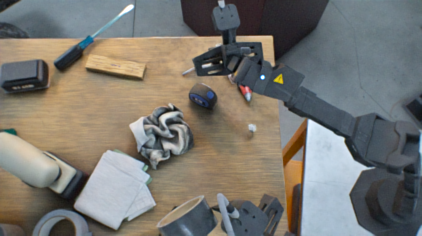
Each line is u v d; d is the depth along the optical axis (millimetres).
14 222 818
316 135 1065
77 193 841
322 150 1048
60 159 826
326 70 1958
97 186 819
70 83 944
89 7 2121
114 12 2107
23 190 844
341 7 2107
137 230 810
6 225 760
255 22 1415
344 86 1922
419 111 1866
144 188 830
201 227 550
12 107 921
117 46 984
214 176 853
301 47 2011
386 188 926
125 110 915
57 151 878
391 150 644
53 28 2070
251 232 433
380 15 2084
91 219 819
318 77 1943
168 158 869
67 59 941
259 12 1341
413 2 2115
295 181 1593
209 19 1758
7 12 2113
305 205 992
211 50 709
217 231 808
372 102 1887
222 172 856
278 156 869
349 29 2051
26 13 2109
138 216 821
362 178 1009
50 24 2080
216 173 855
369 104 1884
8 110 918
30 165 624
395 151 636
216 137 888
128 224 815
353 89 1915
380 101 1889
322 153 1045
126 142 885
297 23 1735
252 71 614
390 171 651
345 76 1944
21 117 911
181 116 889
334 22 2069
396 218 899
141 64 943
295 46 2014
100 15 2100
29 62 909
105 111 915
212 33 1846
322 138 1061
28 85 907
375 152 655
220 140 885
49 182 646
